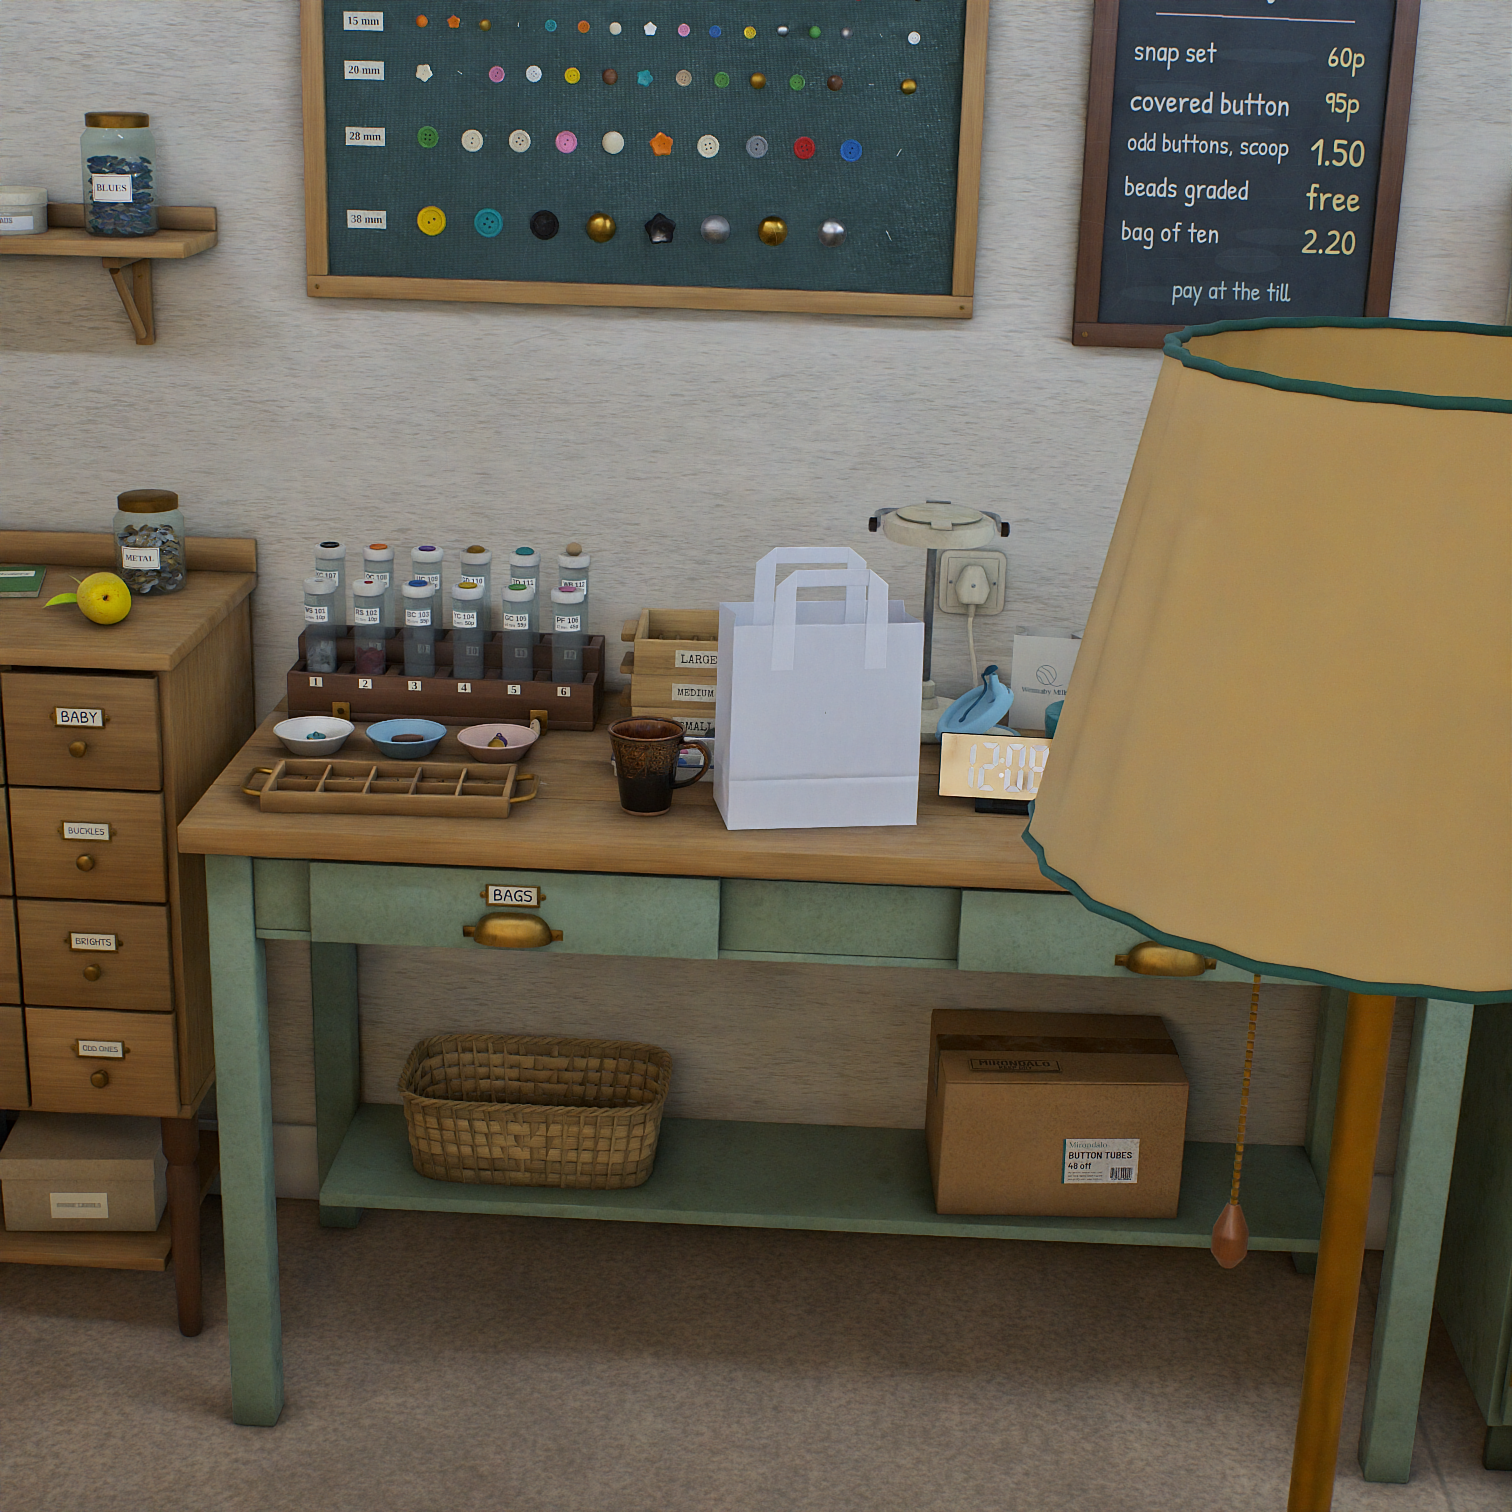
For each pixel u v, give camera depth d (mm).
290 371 3136
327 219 3057
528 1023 3410
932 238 3033
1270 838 1016
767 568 2748
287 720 2987
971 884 2662
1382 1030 1182
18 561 3209
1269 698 1017
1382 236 2997
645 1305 3254
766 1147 3319
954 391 3102
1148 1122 3110
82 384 3154
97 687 2831
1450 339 1207
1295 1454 1269
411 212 3055
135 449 3178
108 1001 2957
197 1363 3084
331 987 3312
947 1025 3244
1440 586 982
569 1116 3140
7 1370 3053
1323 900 1010
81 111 3044
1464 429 975
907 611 3196
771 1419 3003
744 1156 3292
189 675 2932
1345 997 3244
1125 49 2951
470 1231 3432
